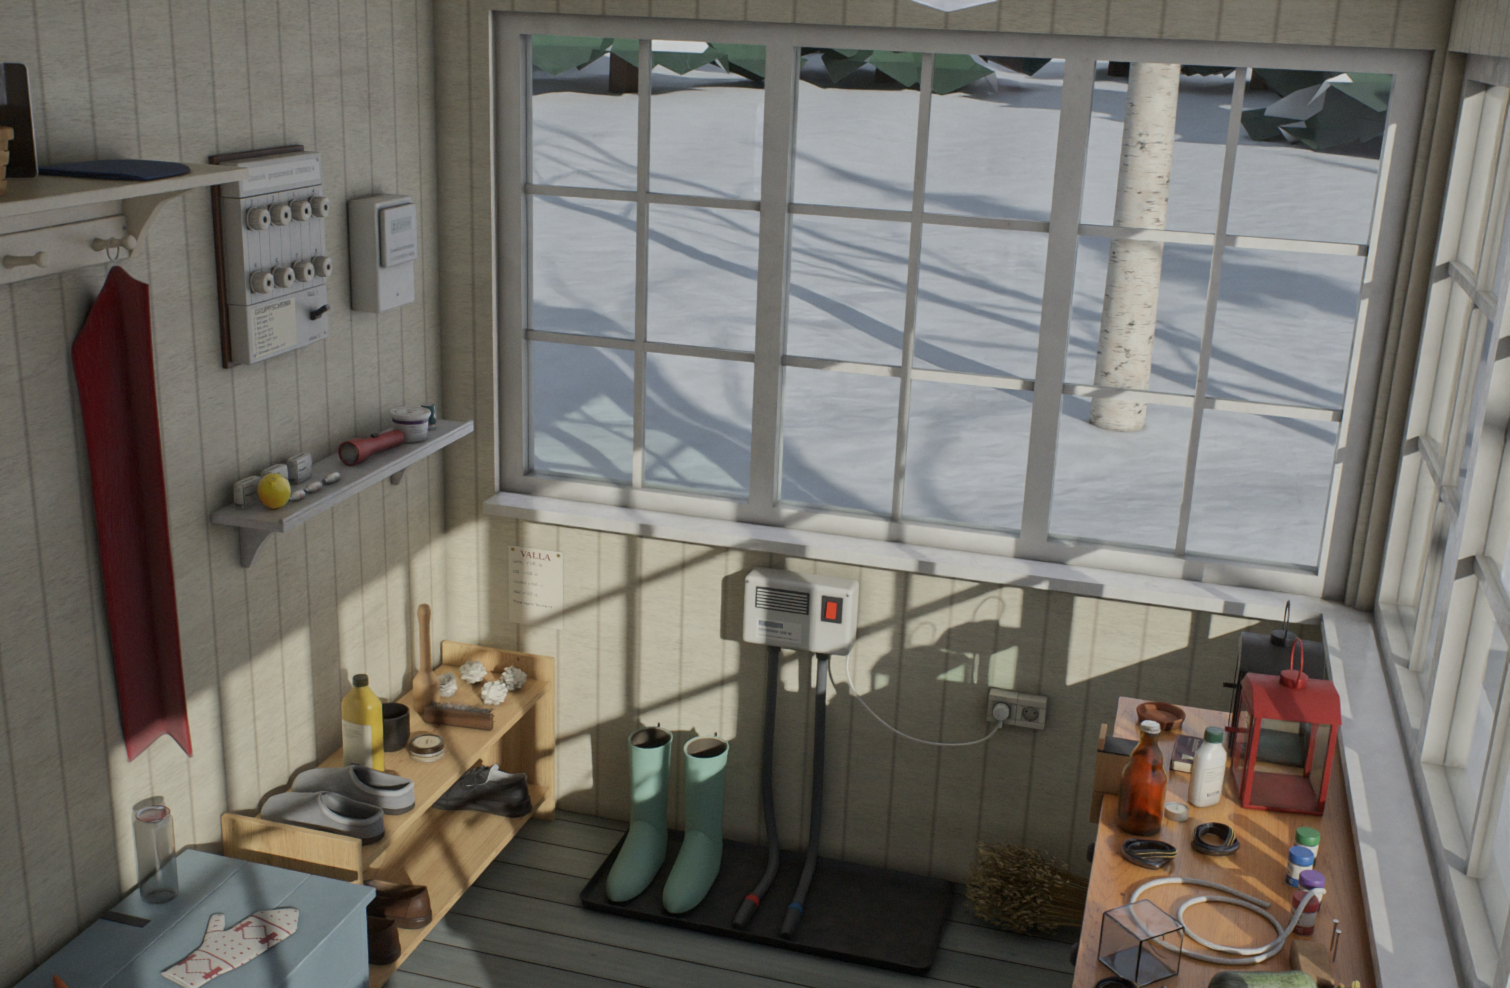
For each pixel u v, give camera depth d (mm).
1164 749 2761
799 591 3581
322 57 3138
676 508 3766
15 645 2491
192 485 2891
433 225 3676
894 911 3656
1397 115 3079
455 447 3852
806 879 3727
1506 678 2106
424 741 3475
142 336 2528
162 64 2667
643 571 3800
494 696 3723
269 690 3229
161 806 2770
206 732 3029
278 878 2870
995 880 3510
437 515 3877
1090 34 3165
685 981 3370
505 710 3715
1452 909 2156
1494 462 2377
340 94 3219
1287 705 2515
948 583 3584
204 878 2861
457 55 3564
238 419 3007
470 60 3558
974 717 3660
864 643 3687
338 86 3208
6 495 2432
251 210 2865
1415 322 3124
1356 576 3318
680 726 3893
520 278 3713
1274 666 2681
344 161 3264
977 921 3636
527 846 3881
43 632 2550
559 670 3948
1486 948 2025
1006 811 3704
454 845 3684
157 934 2687
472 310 3734
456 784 3836
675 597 3795
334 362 3322
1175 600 3372
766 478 3678
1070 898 3534
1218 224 3252
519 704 3750
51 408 2506
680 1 3384
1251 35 3081
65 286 2503
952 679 3648
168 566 2667
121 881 2828
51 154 2438
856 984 3383
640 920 3587
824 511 3681
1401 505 3173
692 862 3662
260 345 2953
